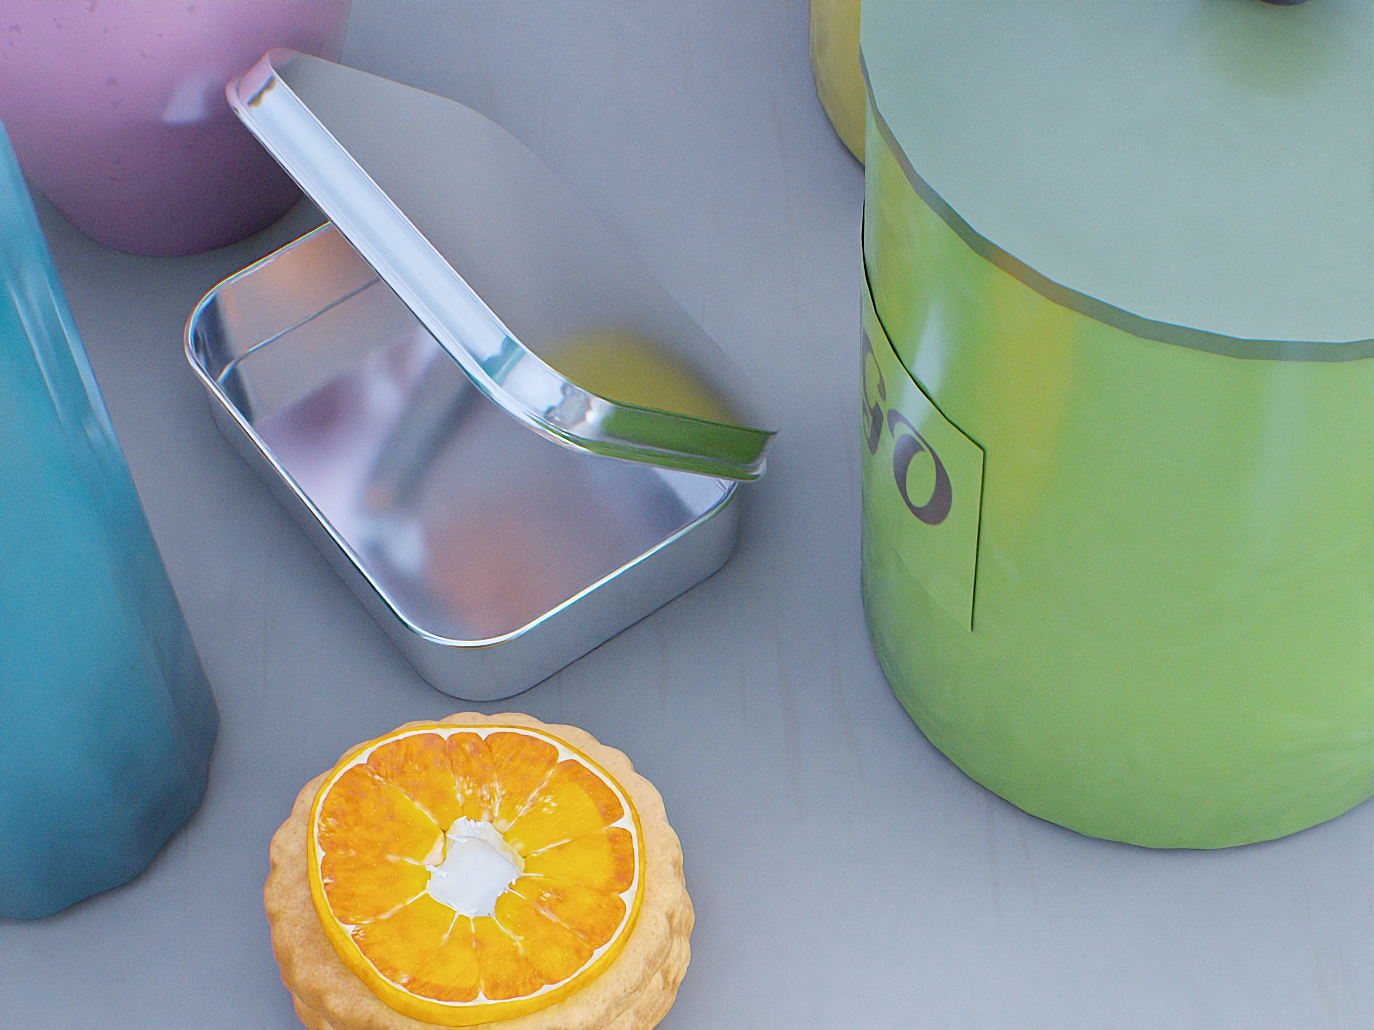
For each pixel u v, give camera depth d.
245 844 0.462
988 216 0.350
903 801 0.468
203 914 0.456
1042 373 0.365
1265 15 0.358
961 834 0.466
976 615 0.424
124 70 0.462
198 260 0.524
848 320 0.519
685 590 0.487
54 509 0.381
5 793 0.418
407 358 0.513
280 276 0.503
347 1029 0.416
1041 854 0.464
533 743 0.431
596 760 0.435
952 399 0.386
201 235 0.518
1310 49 0.355
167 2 0.456
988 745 0.453
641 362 0.450
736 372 0.479
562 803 0.426
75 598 0.397
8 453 0.365
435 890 0.422
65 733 0.413
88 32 0.456
